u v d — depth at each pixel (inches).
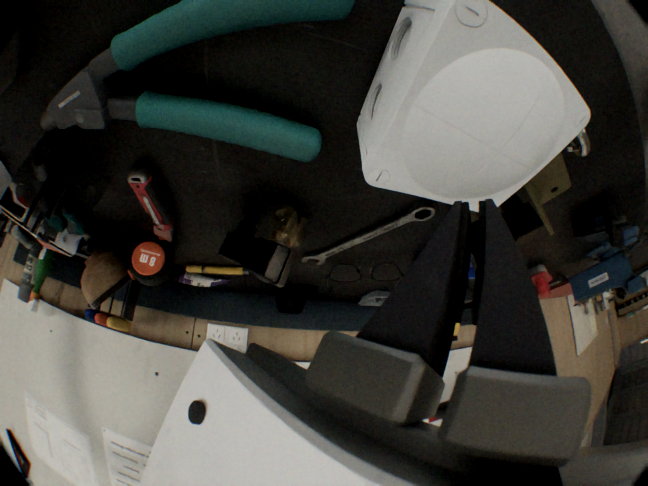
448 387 22.71
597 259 14.53
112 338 14.66
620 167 4.25
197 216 9.57
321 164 7.03
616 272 10.30
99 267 8.49
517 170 3.59
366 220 10.08
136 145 5.36
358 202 8.88
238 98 4.69
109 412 10.74
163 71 3.46
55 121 2.35
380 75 3.83
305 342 22.70
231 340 20.14
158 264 10.65
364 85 4.52
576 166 5.40
